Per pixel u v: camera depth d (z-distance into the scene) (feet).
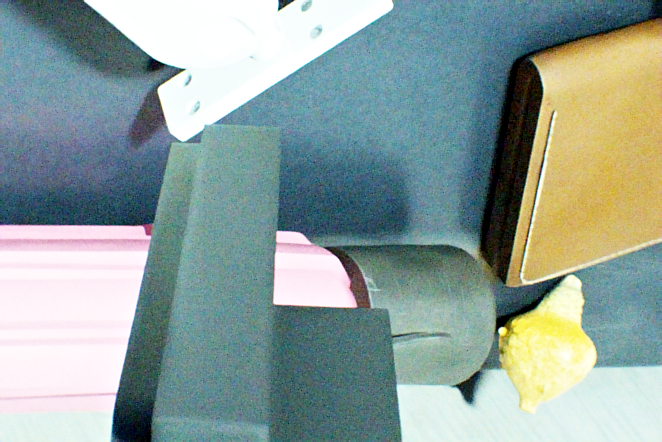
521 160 1.588
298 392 0.282
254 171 0.308
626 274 1.896
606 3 1.550
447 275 1.544
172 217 0.295
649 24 1.561
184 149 0.328
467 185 1.639
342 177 1.539
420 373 1.541
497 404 1.962
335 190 1.547
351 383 0.286
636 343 2.016
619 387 2.125
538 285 1.824
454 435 1.868
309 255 1.449
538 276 1.705
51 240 1.323
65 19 1.257
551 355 1.769
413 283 1.514
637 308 1.960
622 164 1.639
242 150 0.318
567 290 1.809
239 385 0.231
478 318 1.547
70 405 1.345
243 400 0.227
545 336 1.769
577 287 1.818
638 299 1.947
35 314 1.264
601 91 1.541
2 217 1.366
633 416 2.080
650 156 1.652
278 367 0.290
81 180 1.381
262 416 0.223
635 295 1.938
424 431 1.848
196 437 0.222
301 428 0.270
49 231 1.356
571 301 1.807
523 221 1.630
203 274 0.264
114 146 1.372
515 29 1.513
